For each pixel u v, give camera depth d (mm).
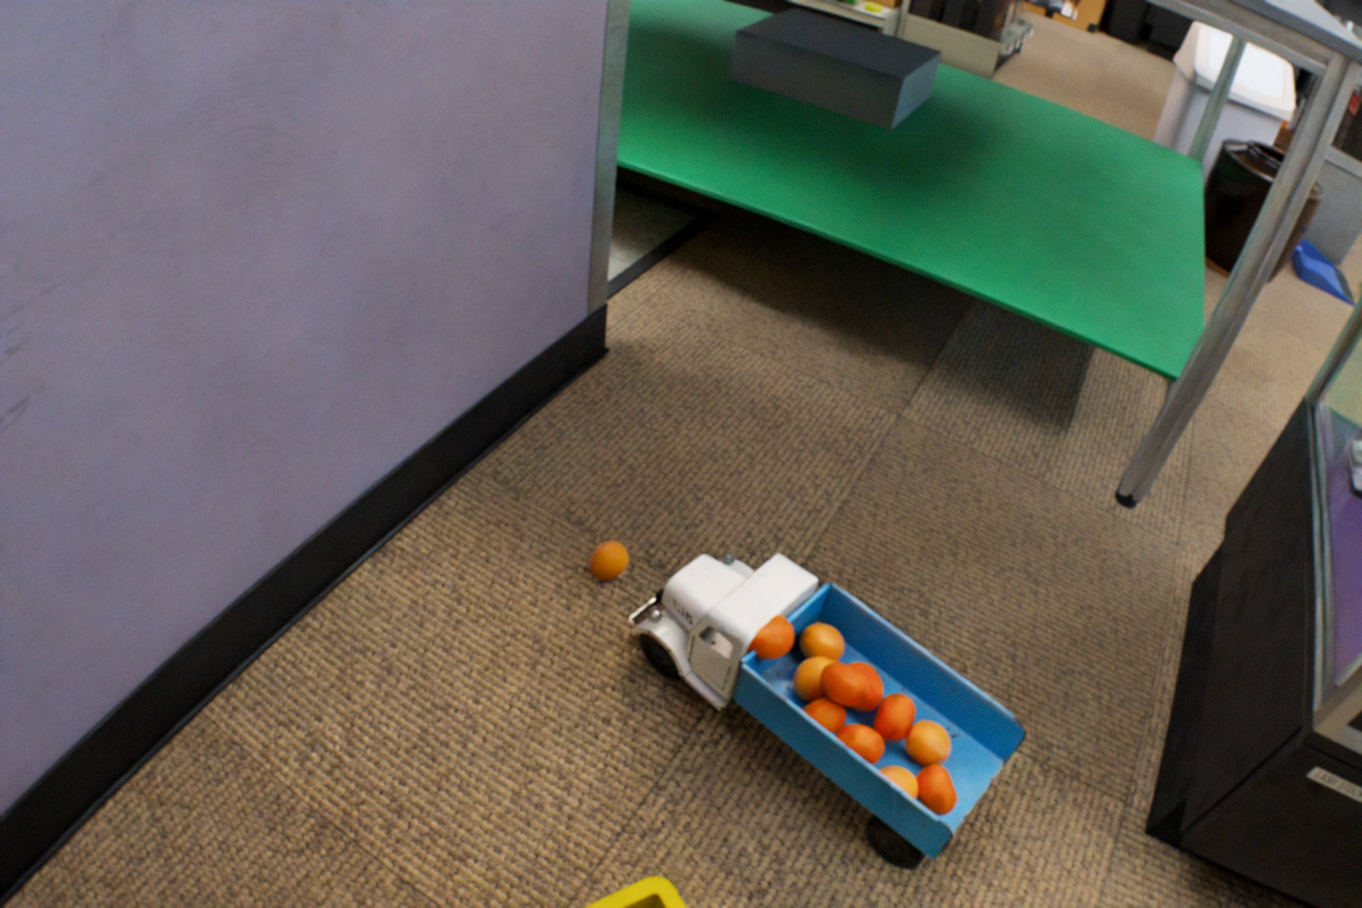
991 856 870
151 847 744
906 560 1181
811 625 938
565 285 1238
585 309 1322
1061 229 1509
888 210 1451
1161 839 888
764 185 1458
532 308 1186
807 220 1381
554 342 1282
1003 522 1259
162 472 719
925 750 840
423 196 889
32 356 546
